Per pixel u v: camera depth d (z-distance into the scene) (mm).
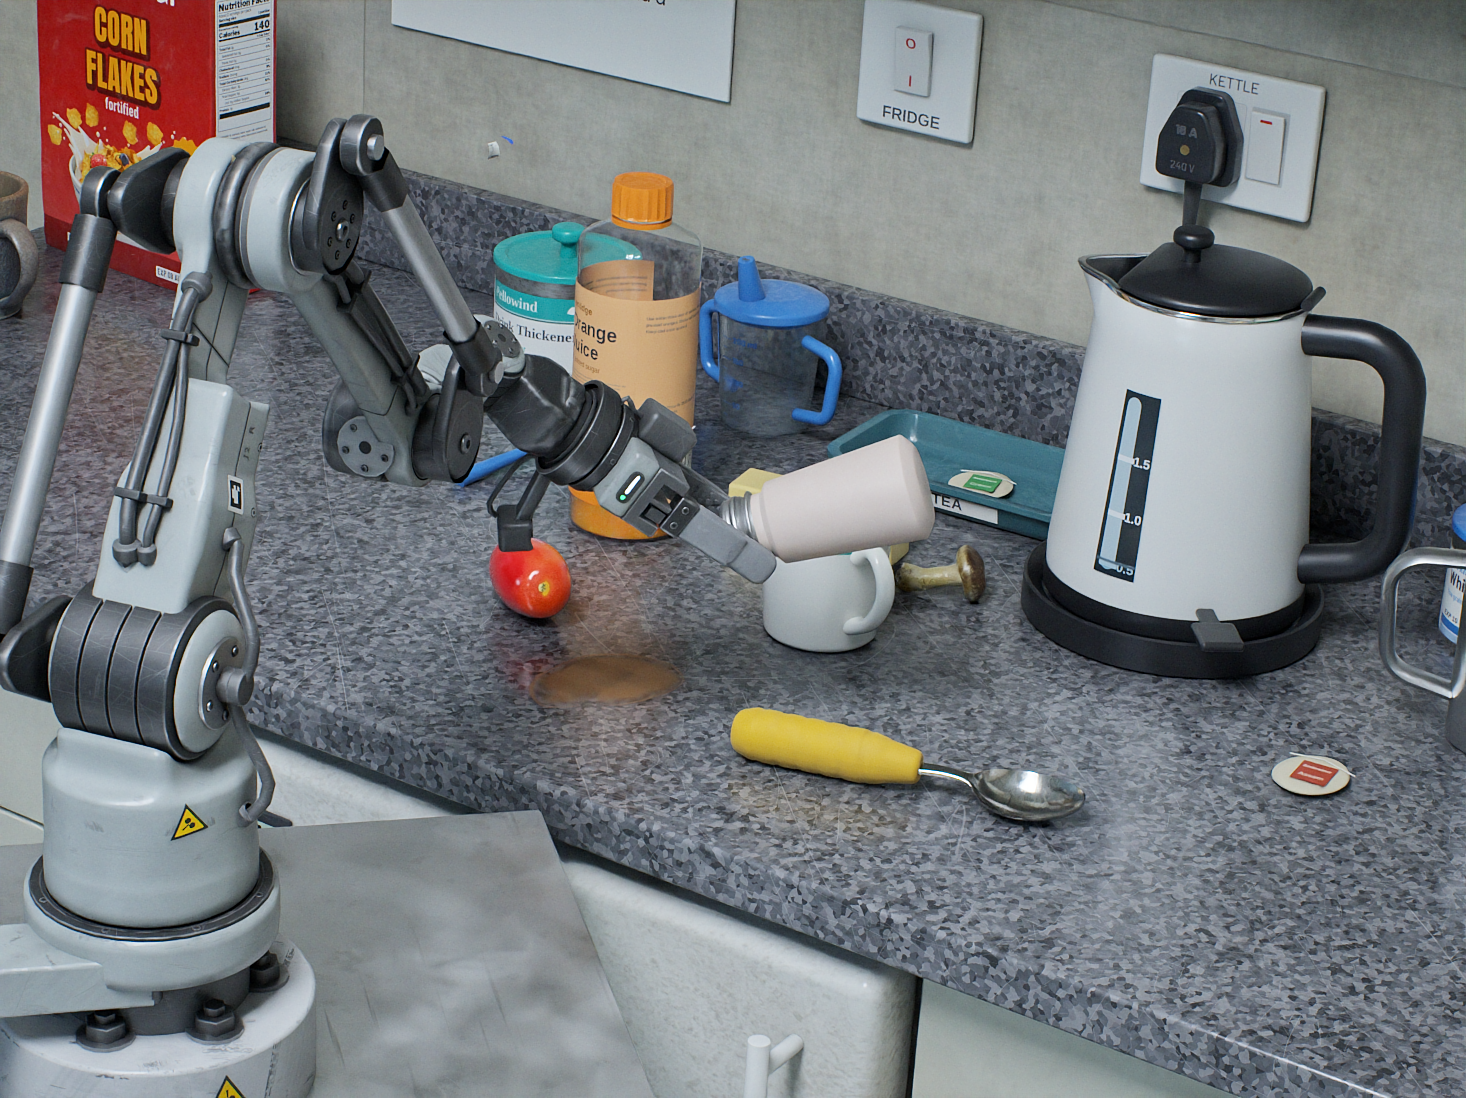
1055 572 1913
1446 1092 1478
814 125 2225
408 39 2399
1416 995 1556
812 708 1805
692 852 1659
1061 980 1555
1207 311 1809
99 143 2382
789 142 2241
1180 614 1863
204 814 1360
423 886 1619
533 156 2369
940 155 2177
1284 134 2020
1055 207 2140
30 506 1346
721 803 1697
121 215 1354
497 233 2384
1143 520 1853
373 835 1665
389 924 1584
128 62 2335
